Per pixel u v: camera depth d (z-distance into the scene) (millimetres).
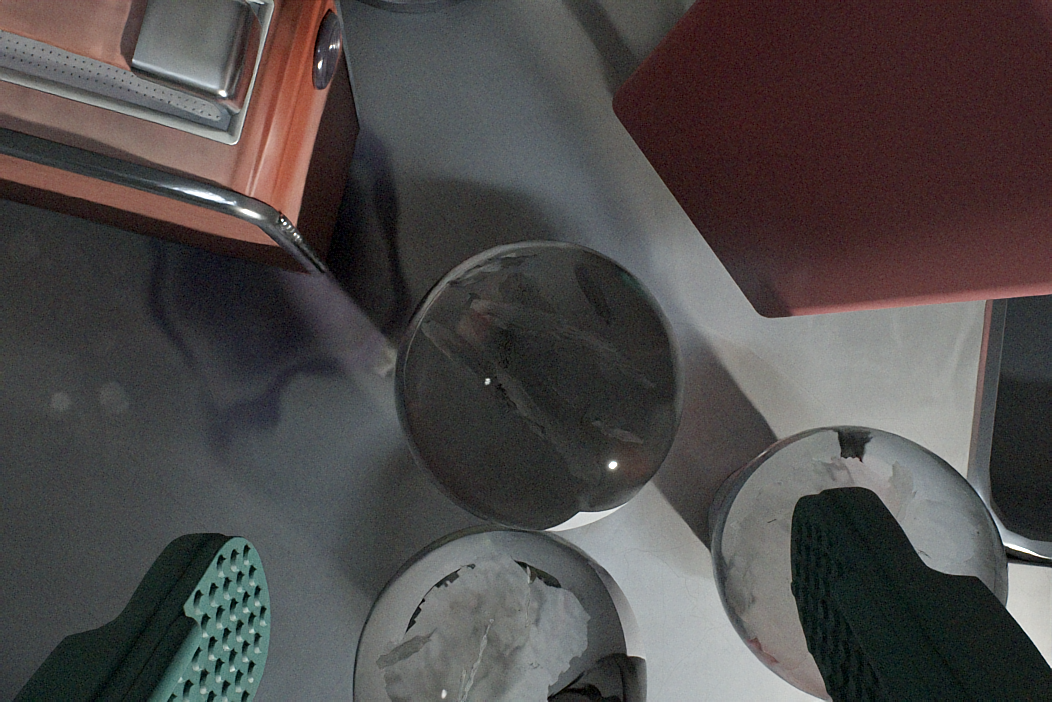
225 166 140
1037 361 537
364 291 256
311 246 195
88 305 242
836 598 100
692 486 274
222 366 248
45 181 162
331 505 253
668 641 272
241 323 249
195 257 247
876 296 162
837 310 180
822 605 113
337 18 156
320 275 240
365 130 257
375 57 258
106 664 94
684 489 273
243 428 249
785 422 280
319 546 253
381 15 258
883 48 117
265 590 133
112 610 242
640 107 194
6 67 132
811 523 117
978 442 294
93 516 241
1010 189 115
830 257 167
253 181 143
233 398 249
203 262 247
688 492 274
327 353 254
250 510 249
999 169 114
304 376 253
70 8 122
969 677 81
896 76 119
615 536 269
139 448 244
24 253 239
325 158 195
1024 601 295
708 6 146
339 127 205
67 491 240
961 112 113
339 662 253
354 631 254
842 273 167
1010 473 532
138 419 244
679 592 272
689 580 273
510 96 265
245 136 141
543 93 267
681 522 273
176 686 102
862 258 157
